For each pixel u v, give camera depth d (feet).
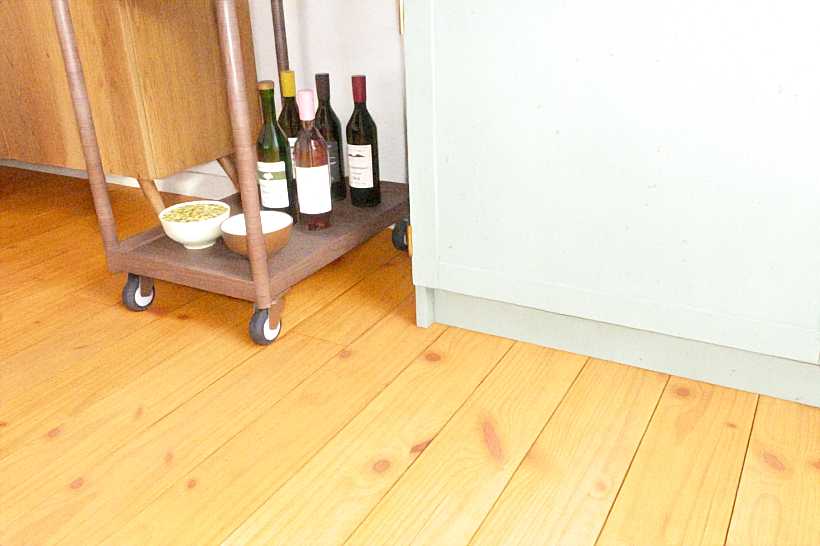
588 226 3.946
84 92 4.550
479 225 4.269
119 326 4.977
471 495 3.329
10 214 7.266
